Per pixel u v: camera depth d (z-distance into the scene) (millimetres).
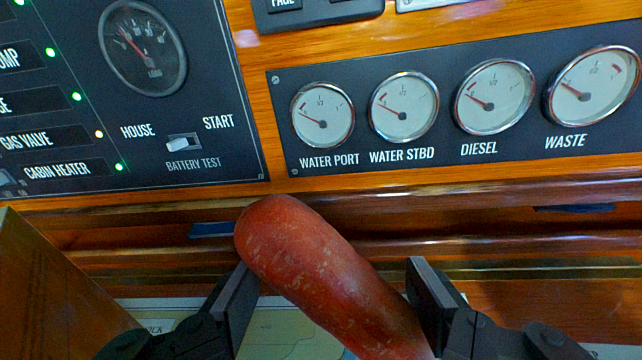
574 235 324
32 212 268
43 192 254
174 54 175
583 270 315
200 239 459
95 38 176
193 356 71
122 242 484
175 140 205
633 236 314
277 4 148
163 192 244
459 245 347
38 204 268
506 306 296
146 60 177
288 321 318
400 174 212
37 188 252
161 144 214
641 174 186
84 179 241
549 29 153
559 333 72
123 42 174
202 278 389
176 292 376
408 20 157
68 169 236
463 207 211
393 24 159
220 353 66
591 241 324
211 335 78
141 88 187
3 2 169
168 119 202
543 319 280
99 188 245
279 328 313
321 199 220
